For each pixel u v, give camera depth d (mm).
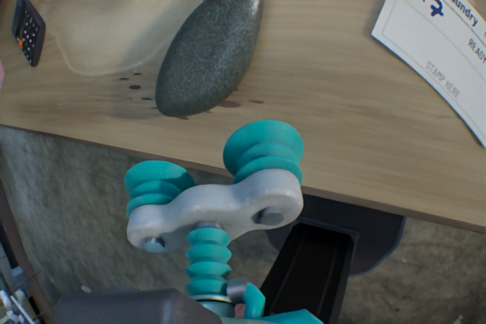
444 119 113
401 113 129
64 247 2919
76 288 3214
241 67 160
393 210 149
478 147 100
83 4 240
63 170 2290
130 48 226
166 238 109
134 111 248
